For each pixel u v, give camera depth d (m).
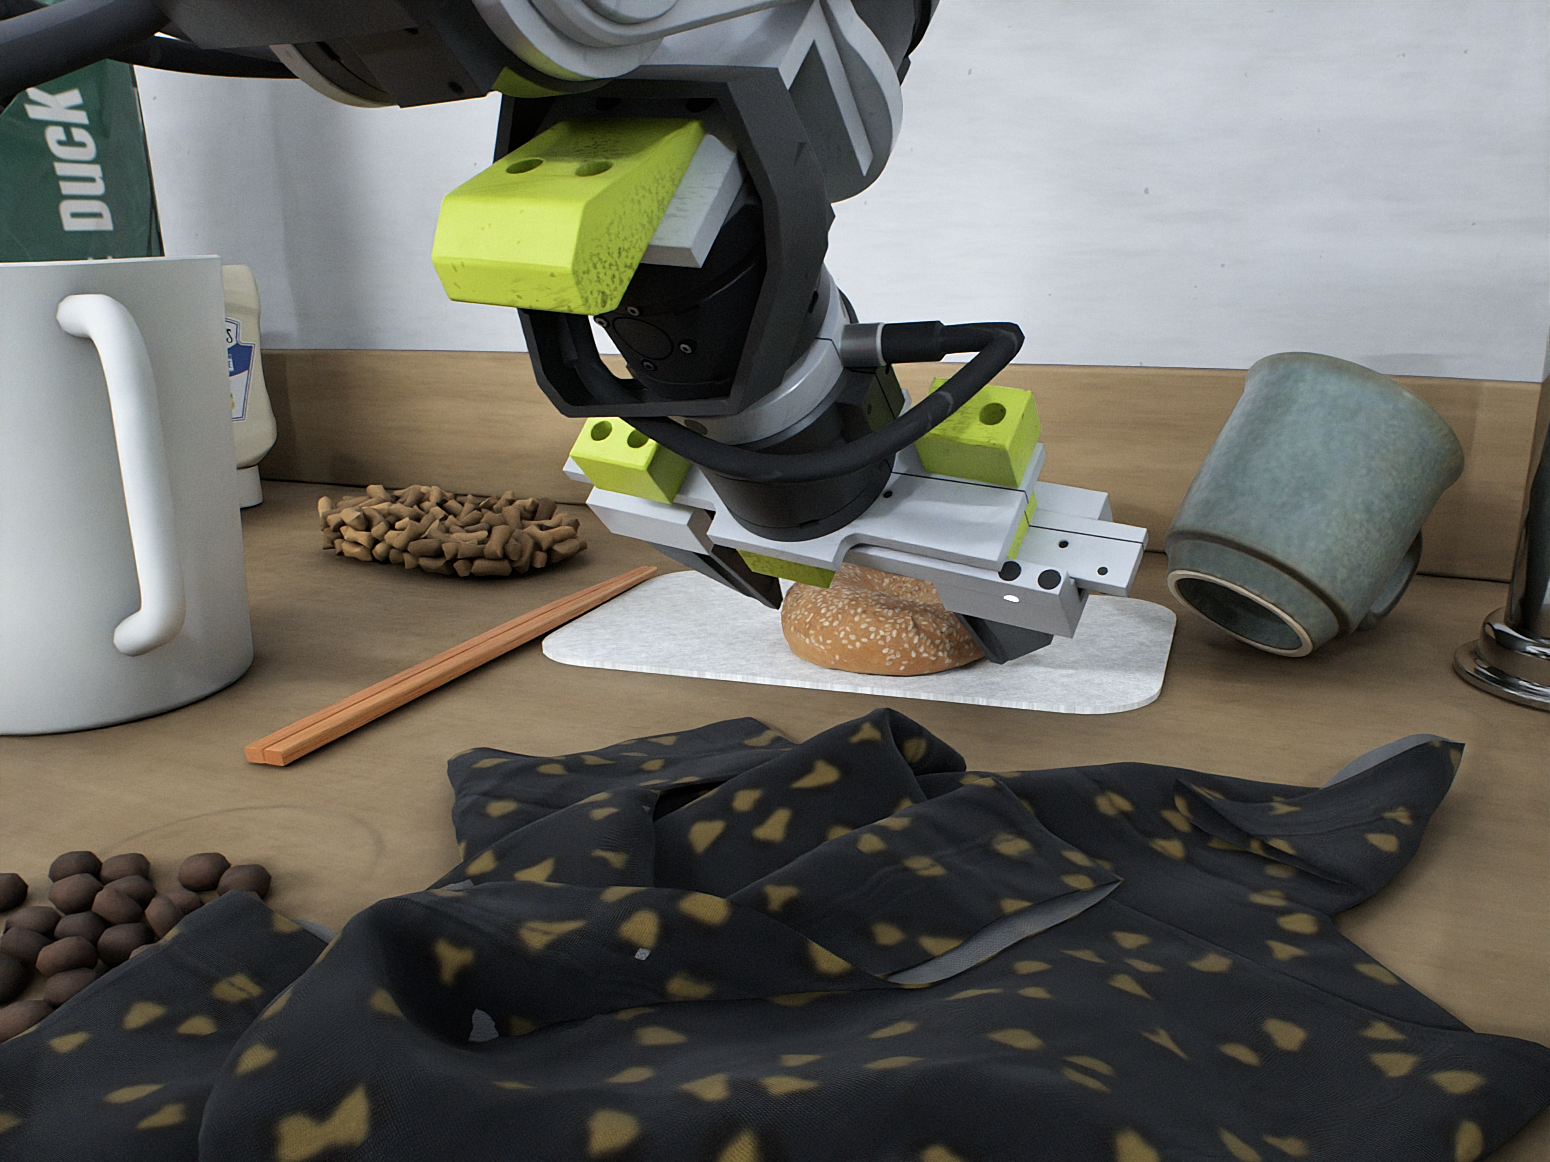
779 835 0.280
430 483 0.800
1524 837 0.322
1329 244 0.566
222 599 0.437
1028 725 0.402
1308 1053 0.229
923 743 0.319
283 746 0.377
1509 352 0.550
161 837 0.333
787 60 0.269
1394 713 0.408
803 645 0.448
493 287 0.249
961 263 0.639
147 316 0.382
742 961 0.222
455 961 0.211
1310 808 0.316
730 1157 0.171
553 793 0.326
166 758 0.386
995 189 0.620
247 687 0.449
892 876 0.262
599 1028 0.211
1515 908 0.288
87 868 0.305
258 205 0.818
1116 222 0.602
